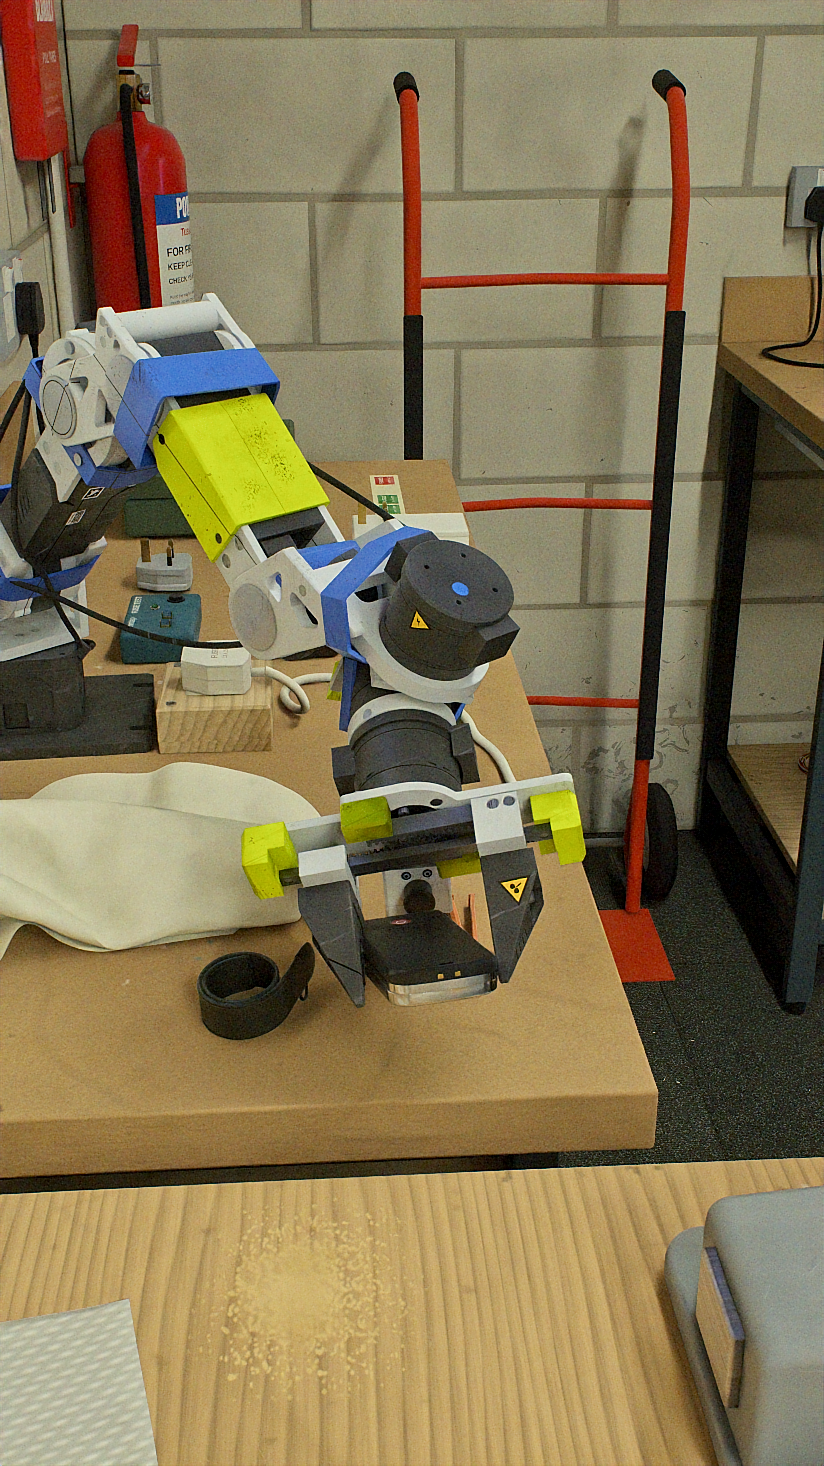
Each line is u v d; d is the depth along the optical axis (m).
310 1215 0.671
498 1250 0.652
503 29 2.283
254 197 2.359
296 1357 0.600
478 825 0.731
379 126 2.326
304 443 2.522
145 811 0.882
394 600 0.759
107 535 1.562
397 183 2.362
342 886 0.735
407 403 2.193
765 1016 2.338
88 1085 0.754
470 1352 0.602
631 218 2.406
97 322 0.849
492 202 2.383
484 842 0.724
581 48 2.300
